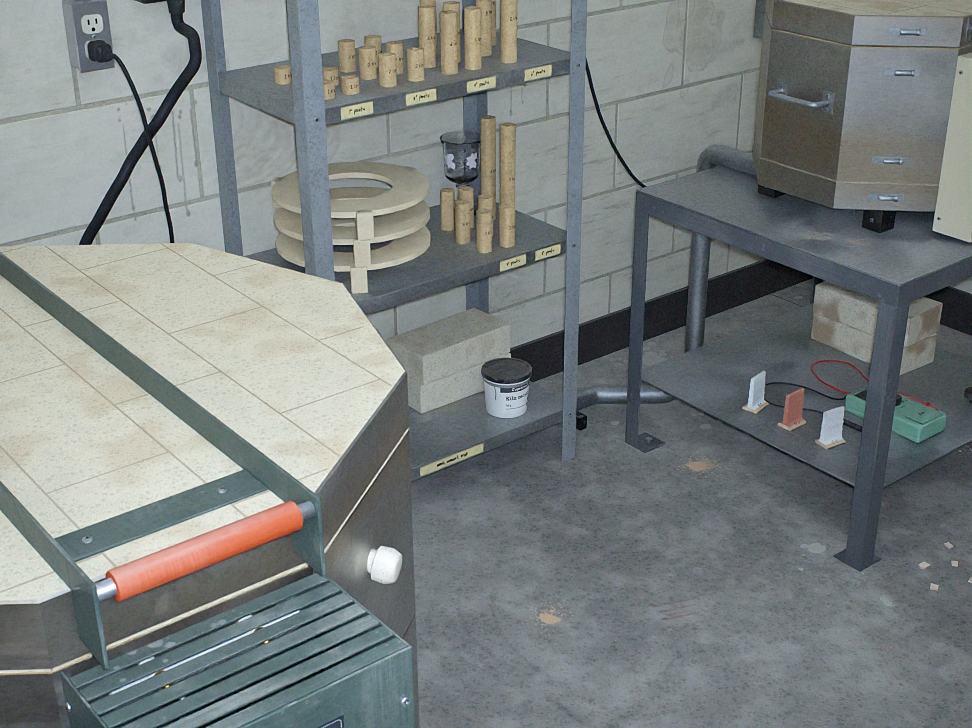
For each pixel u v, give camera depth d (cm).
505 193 255.8
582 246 304.1
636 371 273.6
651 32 294.5
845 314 280.1
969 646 221.6
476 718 206.9
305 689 102.8
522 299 298.2
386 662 106.0
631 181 306.7
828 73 227.5
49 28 212.8
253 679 103.9
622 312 318.8
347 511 123.2
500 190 256.7
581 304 310.5
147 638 109.0
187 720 99.8
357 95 218.3
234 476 116.9
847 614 229.6
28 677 104.6
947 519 255.7
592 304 312.8
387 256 234.7
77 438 123.7
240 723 99.4
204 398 130.6
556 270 301.6
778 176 242.4
